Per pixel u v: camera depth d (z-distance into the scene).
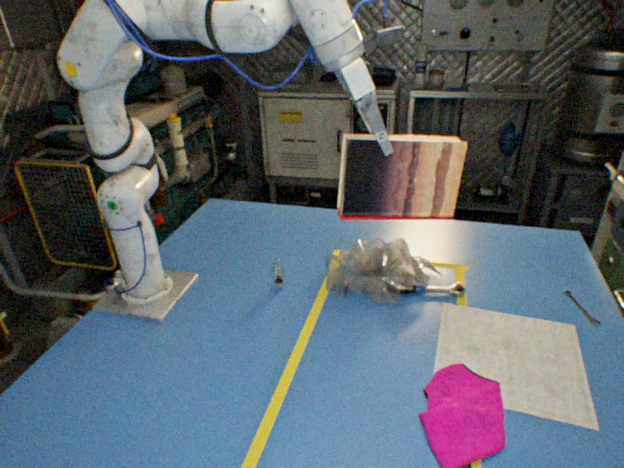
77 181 1.981
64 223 2.141
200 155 2.612
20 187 2.233
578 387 0.853
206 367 0.933
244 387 0.883
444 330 1.003
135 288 1.097
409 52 2.877
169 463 0.749
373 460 0.740
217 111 2.812
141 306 1.096
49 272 2.250
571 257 1.240
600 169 2.541
